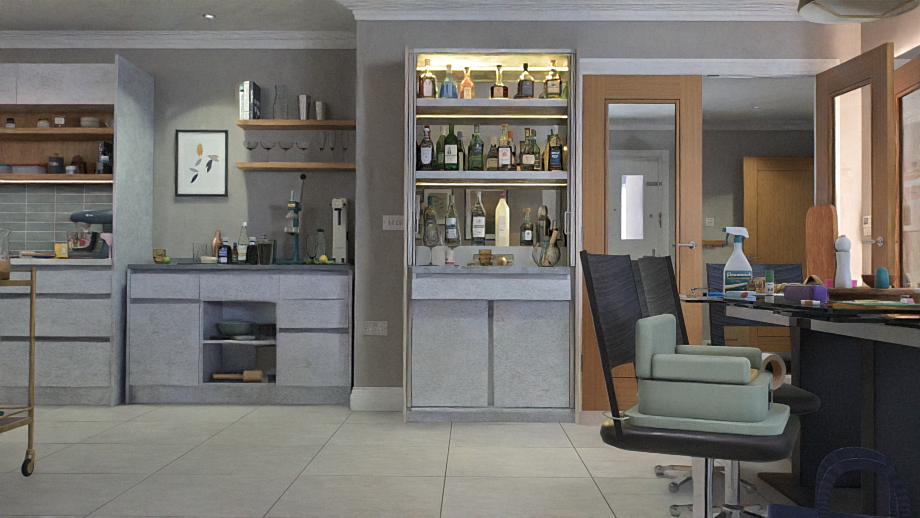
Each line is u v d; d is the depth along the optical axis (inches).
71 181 219.17
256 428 177.61
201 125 229.83
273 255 222.06
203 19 215.19
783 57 202.22
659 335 84.37
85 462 145.12
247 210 229.20
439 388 188.27
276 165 221.40
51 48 230.77
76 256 217.42
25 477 134.33
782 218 339.73
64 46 230.26
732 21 202.55
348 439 166.41
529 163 190.32
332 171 229.13
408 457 150.44
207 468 141.17
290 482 132.06
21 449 155.41
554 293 186.10
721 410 78.45
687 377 79.83
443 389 188.26
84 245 218.68
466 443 163.12
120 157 208.28
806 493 124.96
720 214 354.80
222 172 229.00
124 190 210.79
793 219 339.51
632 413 82.34
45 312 205.59
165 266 208.73
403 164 202.85
